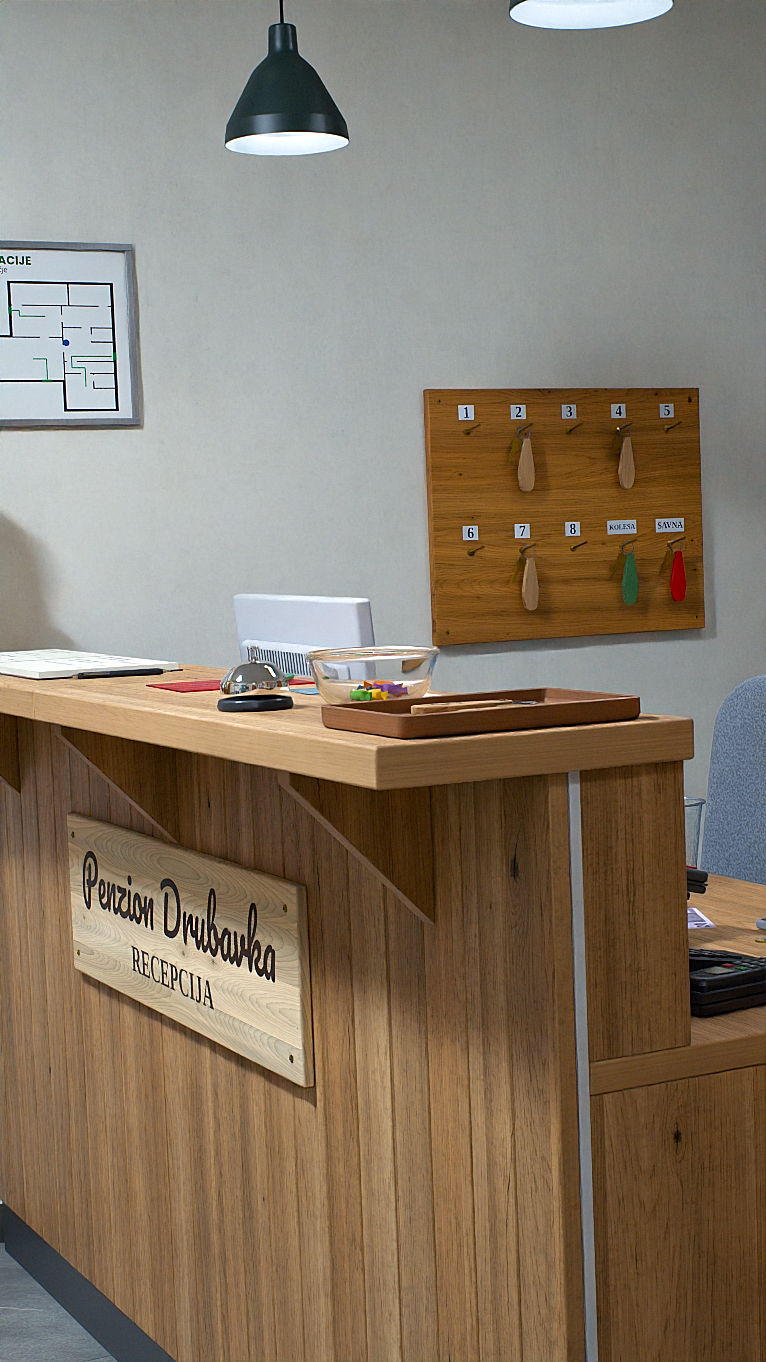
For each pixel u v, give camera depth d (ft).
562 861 6.411
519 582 13.687
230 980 8.644
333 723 6.570
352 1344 7.934
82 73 12.259
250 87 10.828
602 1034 6.504
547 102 13.690
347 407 13.142
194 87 12.578
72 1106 10.851
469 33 13.405
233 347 12.774
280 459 12.952
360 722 6.397
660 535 14.171
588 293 13.904
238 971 8.559
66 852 10.651
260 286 12.835
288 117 10.667
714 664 14.513
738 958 7.432
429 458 13.350
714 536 14.460
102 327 12.375
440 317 13.410
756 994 7.138
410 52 13.221
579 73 13.790
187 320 12.630
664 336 14.193
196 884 8.914
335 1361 8.100
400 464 13.331
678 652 14.371
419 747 6.088
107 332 12.390
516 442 13.533
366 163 13.120
